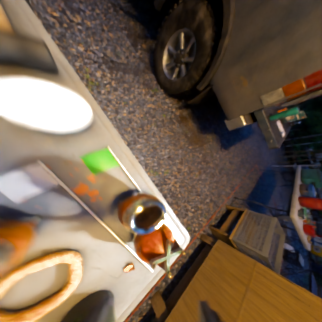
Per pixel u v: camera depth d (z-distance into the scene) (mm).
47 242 186
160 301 856
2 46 170
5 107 163
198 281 889
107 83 1037
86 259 209
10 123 189
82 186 226
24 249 127
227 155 2078
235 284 806
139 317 827
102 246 226
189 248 1197
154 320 788
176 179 1281
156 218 213
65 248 197
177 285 944
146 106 1236
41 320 168
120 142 288
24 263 170
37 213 186
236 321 651
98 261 218
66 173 217
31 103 192
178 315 744
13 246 117
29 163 192
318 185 1739
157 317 779
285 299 675
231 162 2113
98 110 272
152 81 1366
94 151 251
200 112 1834
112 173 263
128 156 292
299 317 603
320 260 2569
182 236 339
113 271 228
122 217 181
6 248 110
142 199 198
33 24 233
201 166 1584
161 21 1700
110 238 236
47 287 178
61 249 194
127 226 167
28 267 162
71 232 205
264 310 660
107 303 87
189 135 1562
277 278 772
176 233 329
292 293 689
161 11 1763
